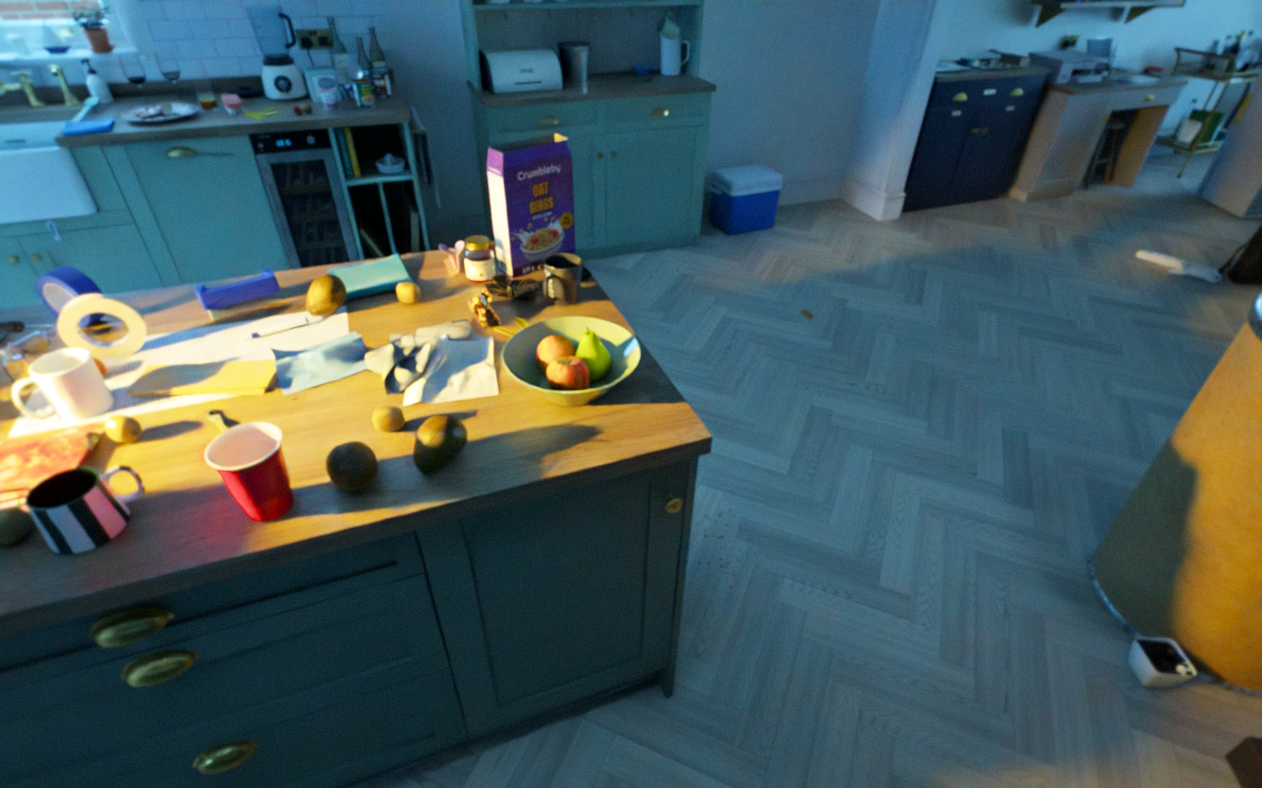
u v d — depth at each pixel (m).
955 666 1.759
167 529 0.920
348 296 1.448
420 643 1.192
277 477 0.906
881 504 2.236
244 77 2.988
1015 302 3.429
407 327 1.370
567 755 1.554
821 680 1.719
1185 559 1.675
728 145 4.103
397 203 3.533
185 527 0.923
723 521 2.158
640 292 3.431
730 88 3.897
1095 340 3.136
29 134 2.679
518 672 1.373
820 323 3.212
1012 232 4.191
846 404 2.686
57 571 0.859
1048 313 3.341
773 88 3.999
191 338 1.318
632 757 1.553
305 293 1.479
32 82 2.739
